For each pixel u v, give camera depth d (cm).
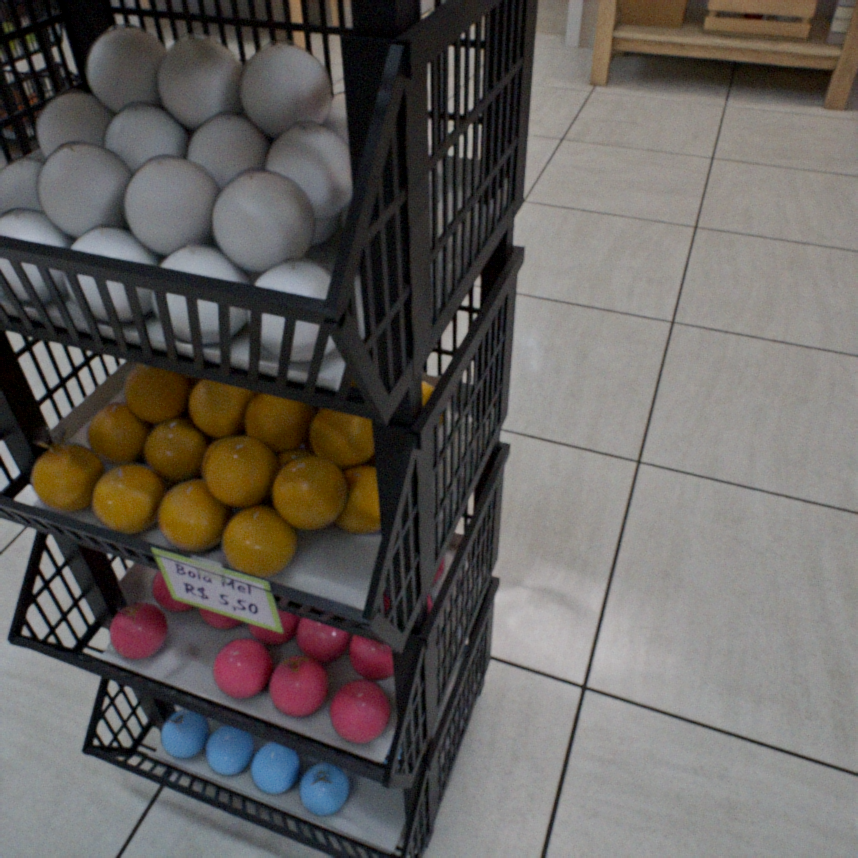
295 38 339.4
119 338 46.1
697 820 99.5
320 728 78.2
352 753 76.2
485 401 68.6
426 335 47.0
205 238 47.5
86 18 64.8
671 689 113.1
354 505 63.3
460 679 87.7
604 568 129.6
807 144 260.2
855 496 140.9
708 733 108.1
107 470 73.2
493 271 66.3
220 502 63.9
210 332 46.0
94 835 99.2
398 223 38.8
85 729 109.9
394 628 55.3
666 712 110.6
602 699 112.1
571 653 117.8
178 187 45.5
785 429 154.6
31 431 68.9
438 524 61.9
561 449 151.3
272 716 79.3
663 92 299.6
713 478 145.0
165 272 36.0
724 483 143.8
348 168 49.5
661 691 112.9
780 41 280.0
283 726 77.0
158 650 85.2
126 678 72.0
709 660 116.5
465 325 183.6
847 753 105.7
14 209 54.7
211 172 50.1
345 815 94.3
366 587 62.7
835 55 272.0
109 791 103.4
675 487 143.2
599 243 212.0
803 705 110.9
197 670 83.3
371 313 38.1
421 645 65.0
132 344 48.2
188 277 35.7
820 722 109.0
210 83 50.6
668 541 133.7
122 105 53.5
